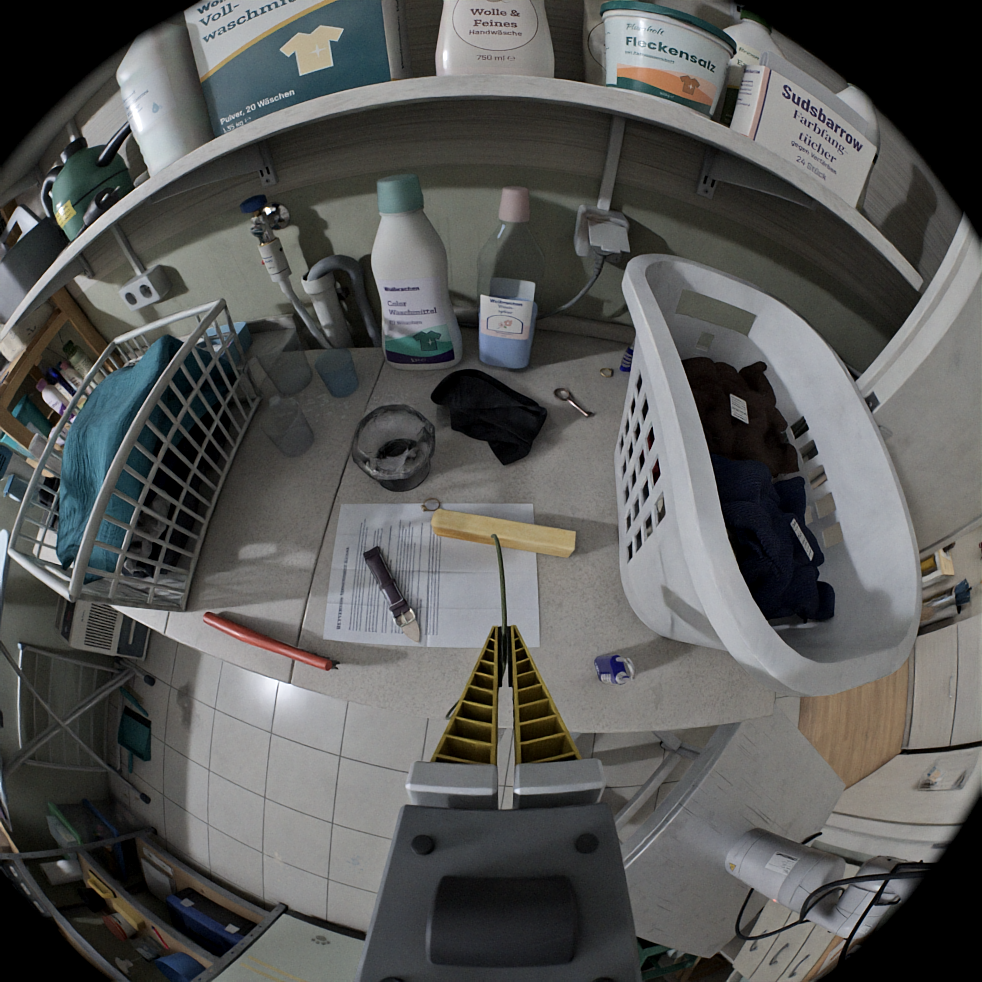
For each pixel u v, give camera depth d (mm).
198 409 373
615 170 268
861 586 176
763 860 193
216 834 823
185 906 432
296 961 372
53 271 146
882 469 164
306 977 307
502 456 436
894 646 101
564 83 90
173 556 369
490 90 103
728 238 306
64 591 176
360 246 437
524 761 106
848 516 206
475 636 353
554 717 115
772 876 156
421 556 390
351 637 355
